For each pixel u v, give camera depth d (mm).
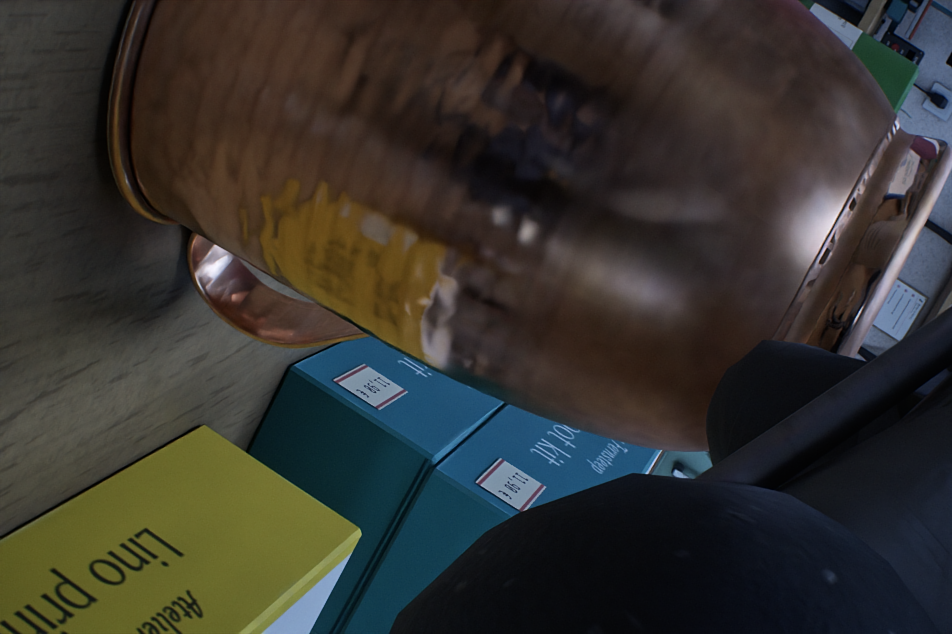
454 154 207
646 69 203
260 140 219
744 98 204
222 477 355
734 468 53
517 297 214
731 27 208
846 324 205
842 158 207
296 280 240
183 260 301
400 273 220
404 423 422
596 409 226
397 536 416
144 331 303
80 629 277
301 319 308
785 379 109
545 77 204
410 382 455
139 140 232
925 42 3952
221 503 344
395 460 415
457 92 206
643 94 203
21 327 248
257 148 220
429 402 447
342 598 428
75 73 216
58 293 255
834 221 206
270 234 231
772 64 207
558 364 219
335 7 210
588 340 214
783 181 203
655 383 216
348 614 429
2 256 228
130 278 281
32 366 261
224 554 326
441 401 453
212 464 358
